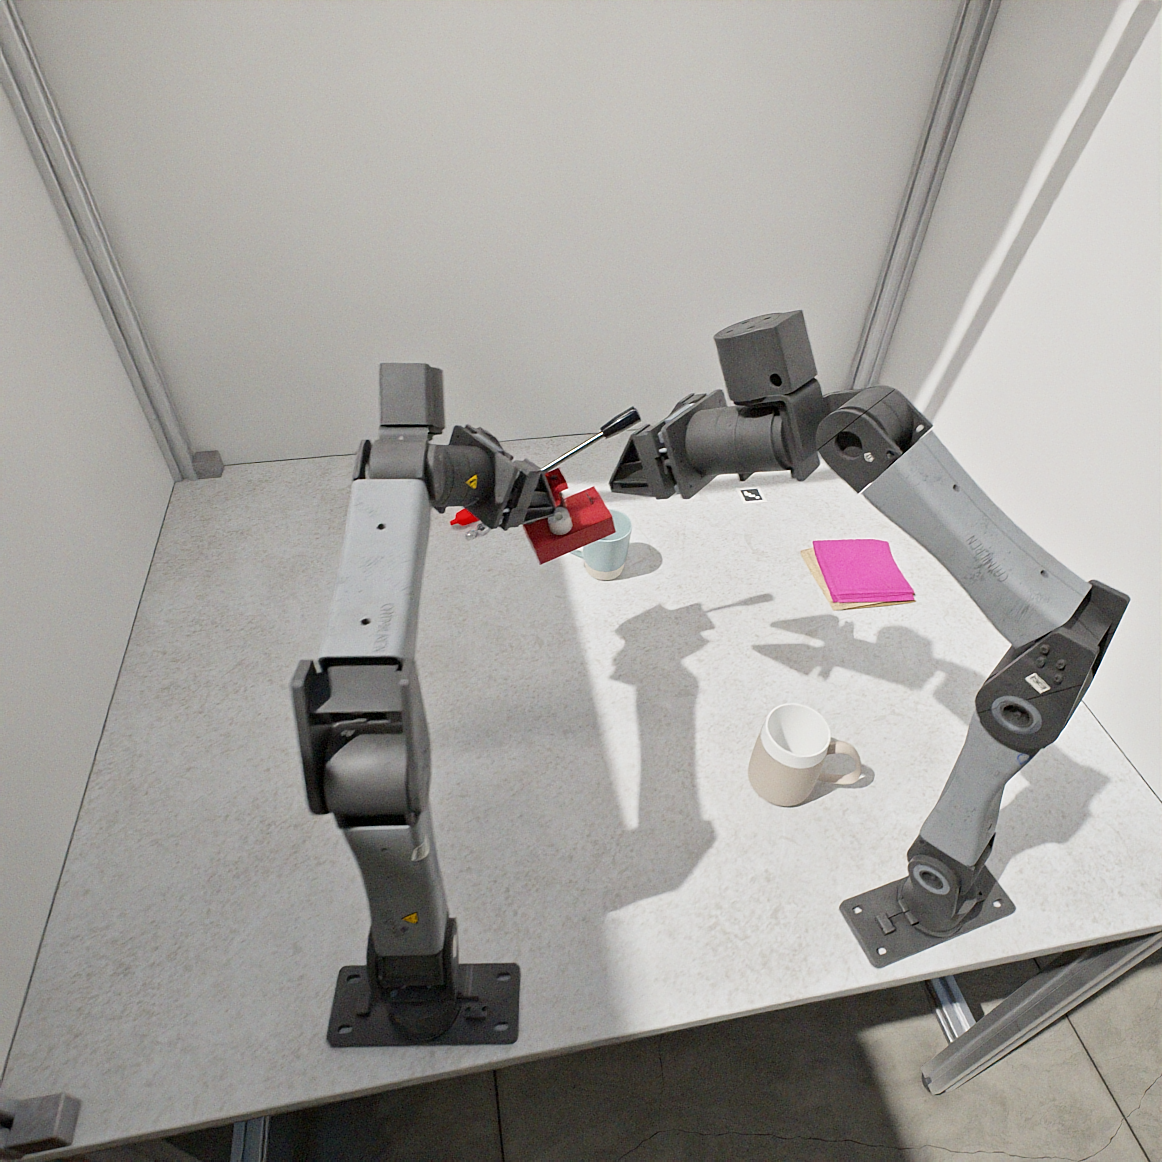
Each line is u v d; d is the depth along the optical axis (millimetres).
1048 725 604
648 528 1346
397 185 1164
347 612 559
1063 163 1033
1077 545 1084
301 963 832
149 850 916
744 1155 1470
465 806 967
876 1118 1517
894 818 970
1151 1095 1557
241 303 1242
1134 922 886
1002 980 1703
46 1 948
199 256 1182
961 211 1239
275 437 1419
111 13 967
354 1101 1515
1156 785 1001
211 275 1204
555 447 1506
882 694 1106
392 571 585
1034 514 1158
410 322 1316
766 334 622
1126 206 948
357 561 590
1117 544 1018
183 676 1096
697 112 1171
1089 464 1047
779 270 1375
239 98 1053
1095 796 999
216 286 1217
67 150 1035
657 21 1080
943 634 1190
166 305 1223
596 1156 1463
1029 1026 1221
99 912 864
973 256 1224
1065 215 1039
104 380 1160
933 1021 1642
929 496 589
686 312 1398
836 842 946
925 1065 1542
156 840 925
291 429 1414
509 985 813
